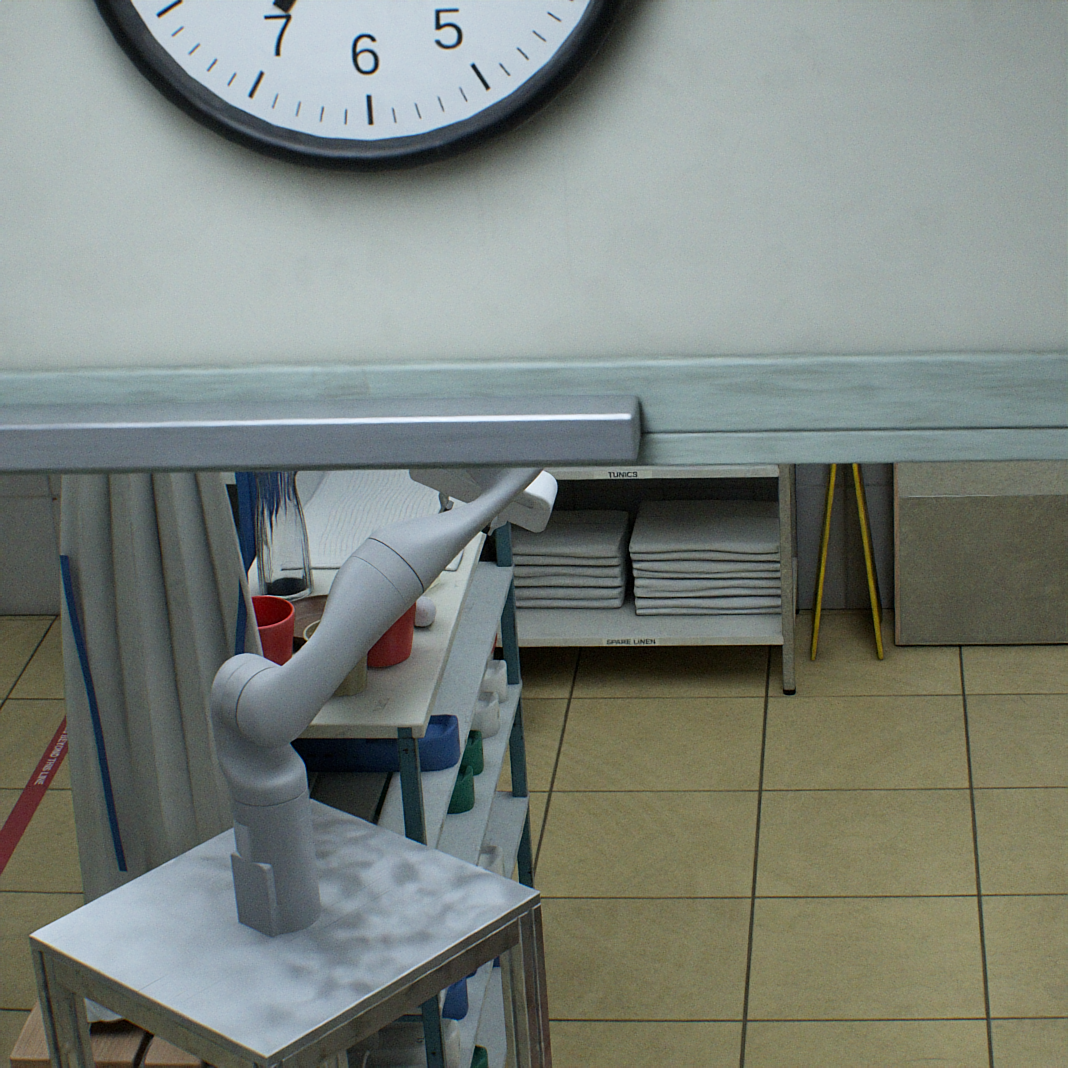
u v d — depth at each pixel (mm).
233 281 1516
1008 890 5084
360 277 1511
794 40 1445
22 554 6363
